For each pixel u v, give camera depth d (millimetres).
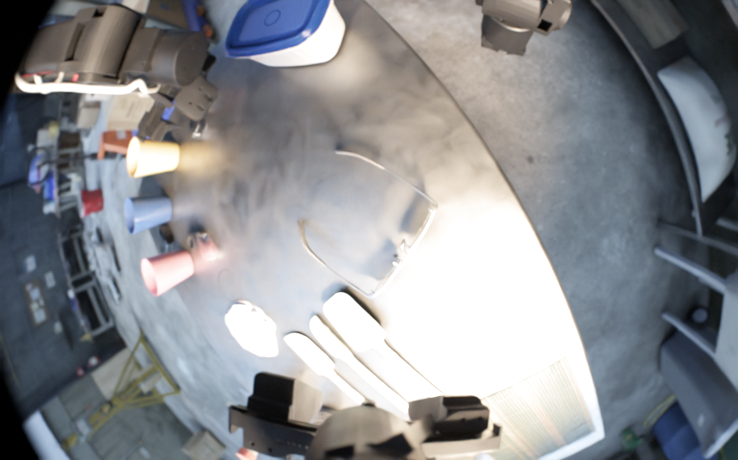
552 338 306
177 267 334
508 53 223
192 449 1828
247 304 369
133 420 1750
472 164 268
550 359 316
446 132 263
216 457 2080
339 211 304
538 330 306
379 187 290
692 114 387
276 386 125
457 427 122
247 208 325
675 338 900
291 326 366
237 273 359
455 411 127
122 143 950
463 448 112
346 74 259
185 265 355
